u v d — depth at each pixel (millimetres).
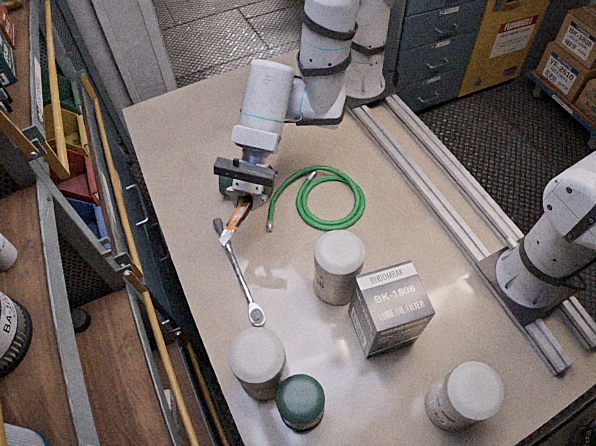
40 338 438
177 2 3194
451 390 696
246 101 881
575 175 577
